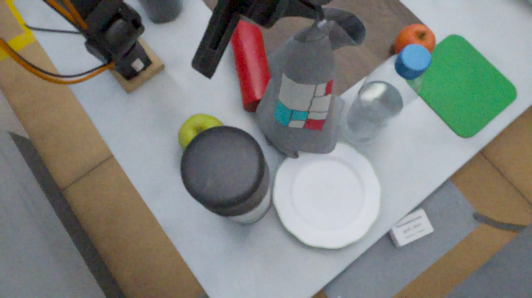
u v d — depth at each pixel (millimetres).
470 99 551
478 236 1205
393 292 740
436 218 785
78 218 1227
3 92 1365
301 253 489
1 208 886
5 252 793
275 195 497
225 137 261
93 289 1013
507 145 1297
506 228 697
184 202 510
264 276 481
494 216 1224
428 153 529
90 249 1159
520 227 660
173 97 557
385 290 741
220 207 251
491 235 1205
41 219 1017
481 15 599
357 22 305
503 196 1243
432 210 790
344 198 504
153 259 1188
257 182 254
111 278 1154
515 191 1248
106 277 1128
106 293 1062
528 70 569
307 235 482
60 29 593
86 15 399
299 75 349
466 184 1256
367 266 757
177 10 585
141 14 601
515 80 563
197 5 605
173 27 593
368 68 569
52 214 1092
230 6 227
